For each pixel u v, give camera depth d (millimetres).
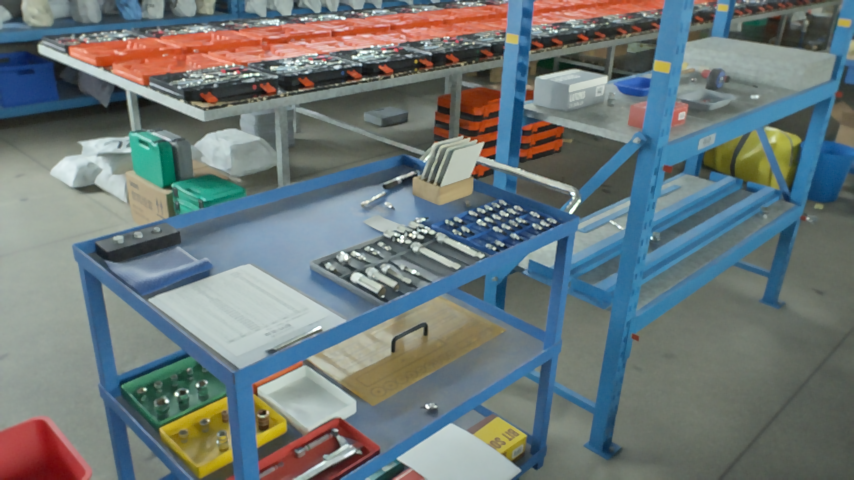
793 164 4339
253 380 1083
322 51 3645
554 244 2453
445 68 3662
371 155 4689
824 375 2620
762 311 3029
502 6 5610
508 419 2324
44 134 4818
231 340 1171
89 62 3381
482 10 5366
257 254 1468
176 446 1383
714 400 2458
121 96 5285
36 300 2878
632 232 1899
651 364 2640
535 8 5651
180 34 3908
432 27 4527
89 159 3786
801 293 3189
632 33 4899
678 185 3038
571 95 2071
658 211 2763
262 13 5805
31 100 4873
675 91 1757
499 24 4847
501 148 2133
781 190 2914
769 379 2583
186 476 1315
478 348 1785
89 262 1361
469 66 3788
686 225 2649
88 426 2214
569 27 4754
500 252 1452
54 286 2985
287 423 1502
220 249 1482
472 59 3845
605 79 2175
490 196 1811
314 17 4744
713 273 2380
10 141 4658
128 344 2624
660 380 2551
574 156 4838
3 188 3929
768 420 2372
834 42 2637
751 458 2201
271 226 1596
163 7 5352
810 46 7990
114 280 1292
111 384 1538
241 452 1120
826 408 2442
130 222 3591
